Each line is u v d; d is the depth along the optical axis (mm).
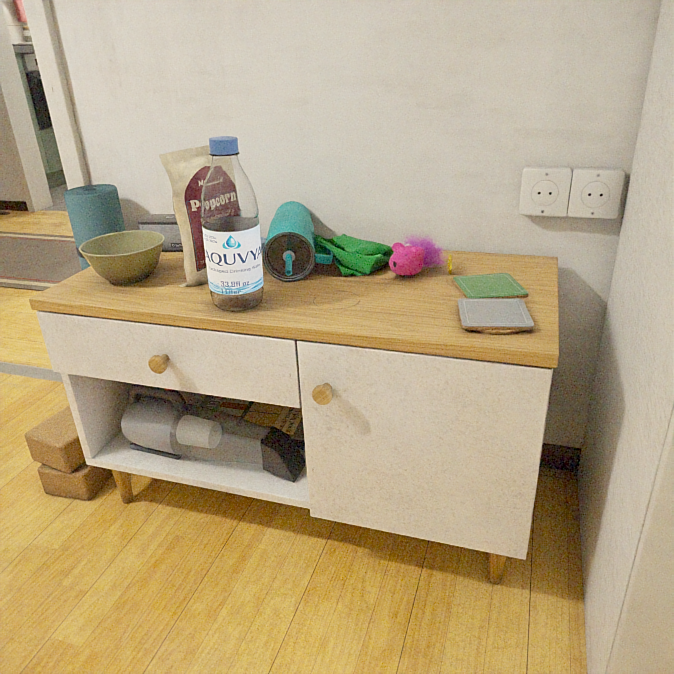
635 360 815
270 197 1283
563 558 1123
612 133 1031
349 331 884
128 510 1288
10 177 3640
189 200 1013
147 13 1190
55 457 1278
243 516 1257
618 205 1052
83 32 1249
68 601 1083
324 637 997
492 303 922
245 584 1100
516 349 813
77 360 1086
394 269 1054
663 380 648
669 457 607
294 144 1215
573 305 1184
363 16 1071
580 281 1159
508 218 1149
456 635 990
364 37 1086
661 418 639
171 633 1016
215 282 938
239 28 1147
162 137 1300
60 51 1285
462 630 998
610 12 957
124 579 1123
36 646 1005
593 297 1165
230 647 988
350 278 1075
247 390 992
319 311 953
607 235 1107
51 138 4145
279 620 1030
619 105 1010
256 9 1122
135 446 1240
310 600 1063
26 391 1754
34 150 3620
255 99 1199
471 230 1181
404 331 876
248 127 1229
